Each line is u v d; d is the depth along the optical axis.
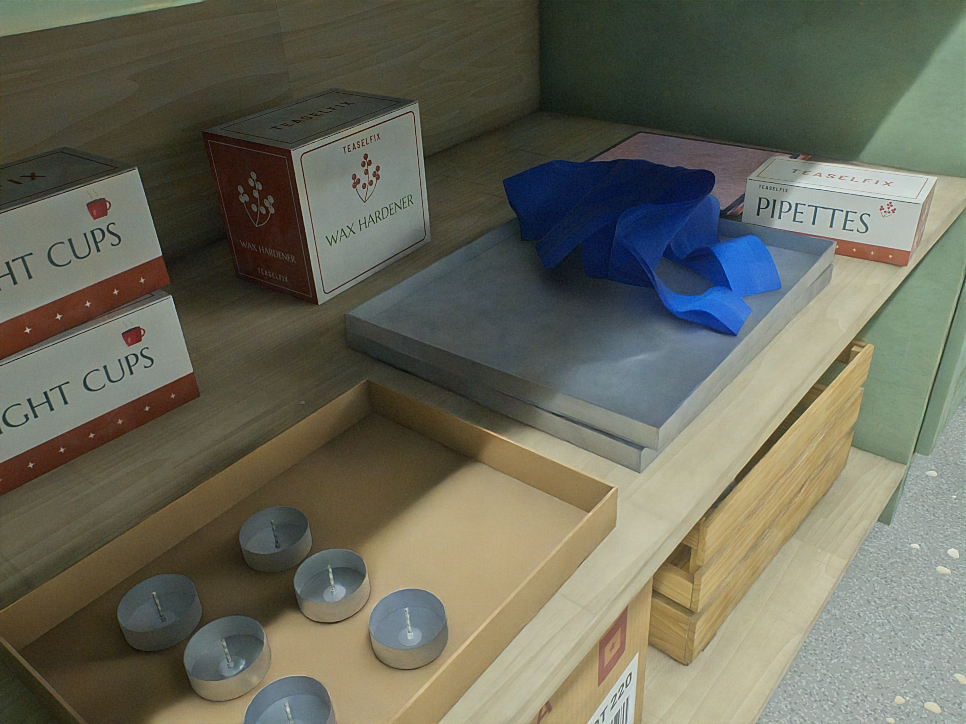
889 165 0.951
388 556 0.464
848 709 0.928
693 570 0.795
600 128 1.131
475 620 0.423
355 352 0.658
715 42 1.015
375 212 0.756
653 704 0.819
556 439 0.550
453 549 0.466
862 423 1.118
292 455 0.533
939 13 0.857
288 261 0.724
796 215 0.767
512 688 0.390
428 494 0.506
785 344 0.637
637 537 0.470
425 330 0.642
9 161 0.686
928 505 1.194
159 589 0.441
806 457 0.921
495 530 0.477
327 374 0.632
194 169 0.817
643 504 0.492
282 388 0.619
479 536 0.473
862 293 0.700
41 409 0.529
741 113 1.034
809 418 0.877
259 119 0.732
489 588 0.440
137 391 0.575
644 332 0.623
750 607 0.915
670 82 1.076
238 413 0.594
